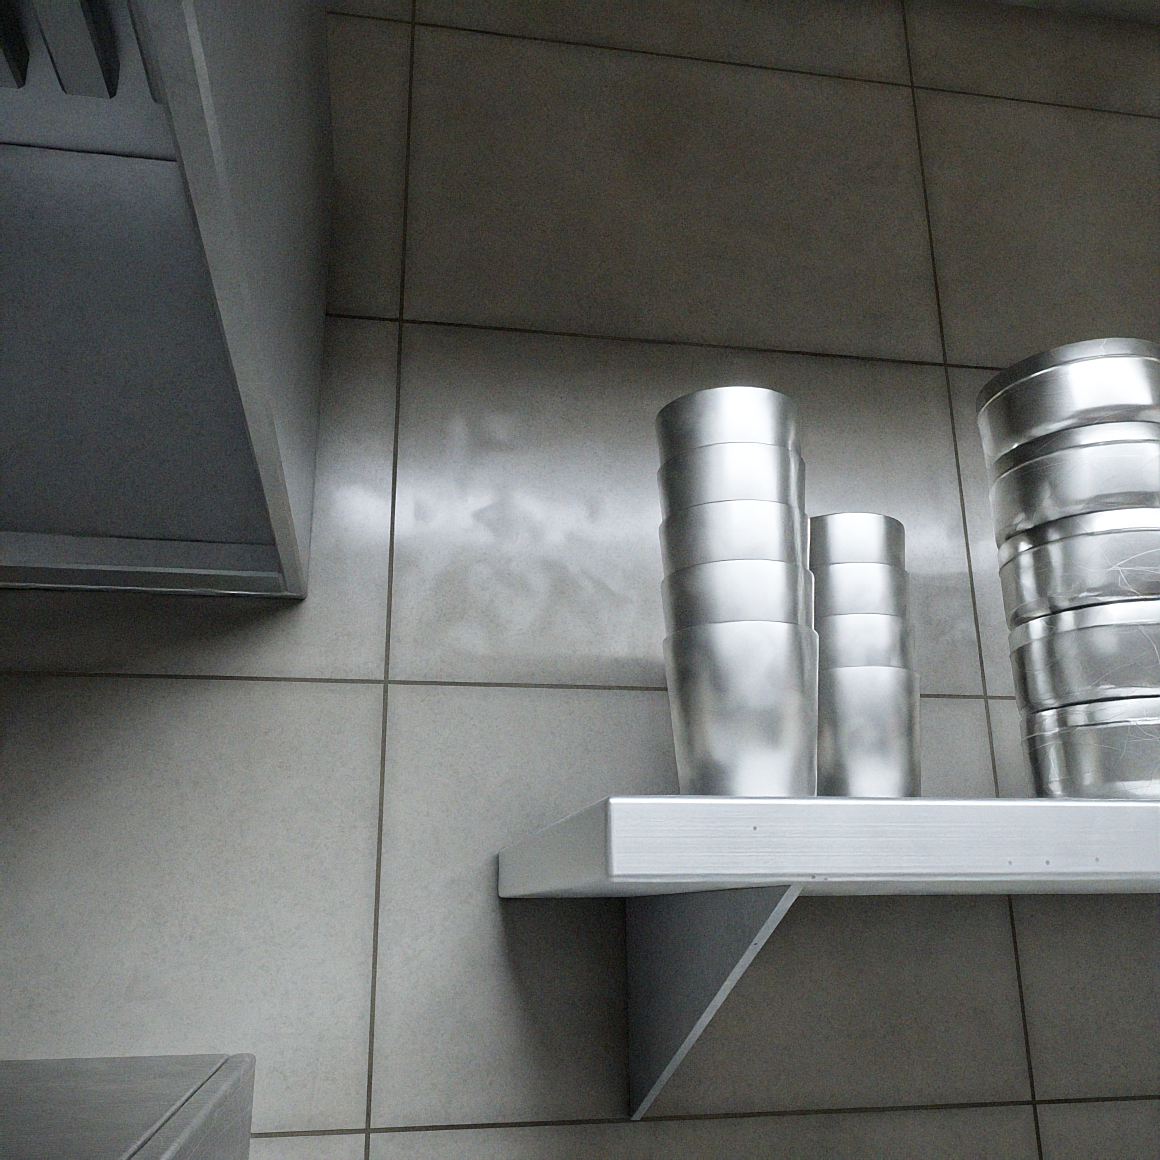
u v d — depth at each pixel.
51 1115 0.368
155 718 0.648
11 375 0.679
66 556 0.616
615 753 0.690
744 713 0.471
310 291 0.601
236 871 0.631
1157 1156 0.677
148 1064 0.494
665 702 0.706
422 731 0.673
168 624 0.665
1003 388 0.593
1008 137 0.895
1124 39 0.950
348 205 0.769
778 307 0.808
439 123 0.802
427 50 0.819
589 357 0.768
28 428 0.671
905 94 0.889
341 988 0.623
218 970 0.615
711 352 0.787
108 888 0.617
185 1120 0.356
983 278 0.849
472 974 0.638
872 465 0.783
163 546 0.627
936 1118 0.660
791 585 0.491
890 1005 0.675
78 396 0.682
